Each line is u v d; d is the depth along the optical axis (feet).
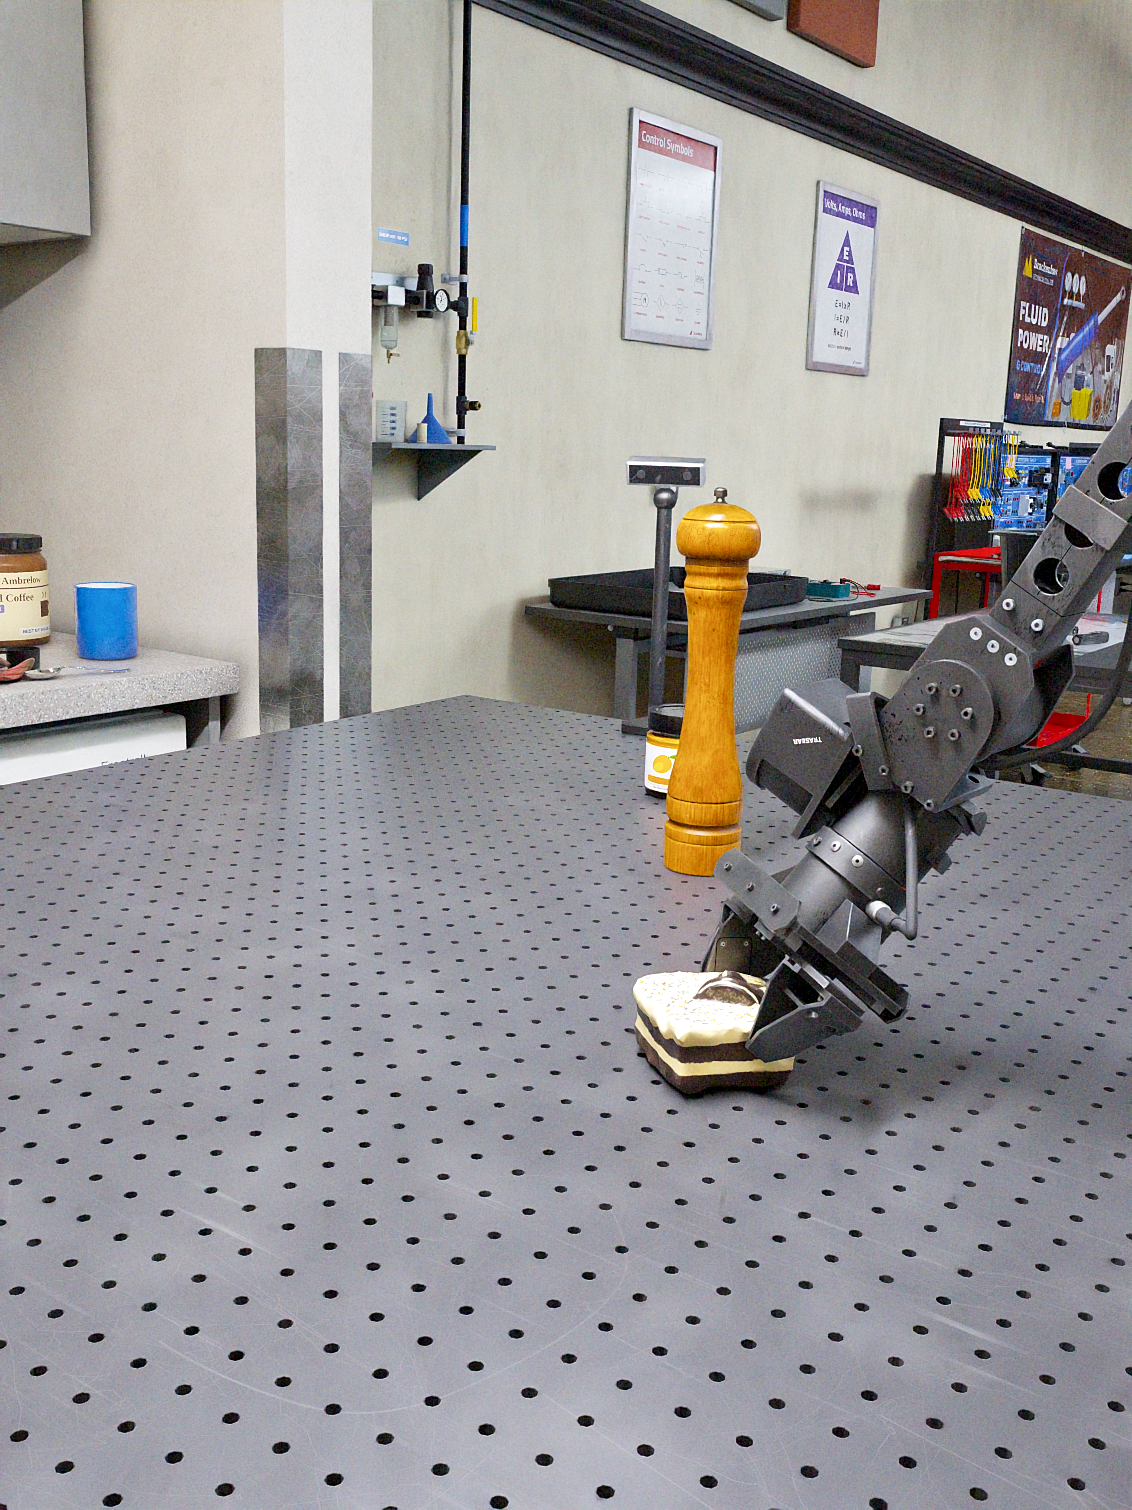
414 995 2.913
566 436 13.875
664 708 4.641
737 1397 1.712
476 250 12.464
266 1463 1.577
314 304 5.989
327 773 4.798
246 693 6.382
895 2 17.881
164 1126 2.333
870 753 2.471
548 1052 2.662
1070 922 3.501
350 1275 1.935
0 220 6.098
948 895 3.685
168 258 6.265
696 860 3.773
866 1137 2.371
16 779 5.668
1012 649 2.314
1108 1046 2.769
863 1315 1.882
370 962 3.088
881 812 2.527
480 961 3.115
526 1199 2.143
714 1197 2.166
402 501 12.198
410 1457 1.594
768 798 4.646
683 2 14.334
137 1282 1.904
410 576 12.417
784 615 13.493
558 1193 2.163
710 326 15.536
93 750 5.935
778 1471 1.590
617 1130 2.368
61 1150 2.245
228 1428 1.631
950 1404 1.711
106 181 6.440
